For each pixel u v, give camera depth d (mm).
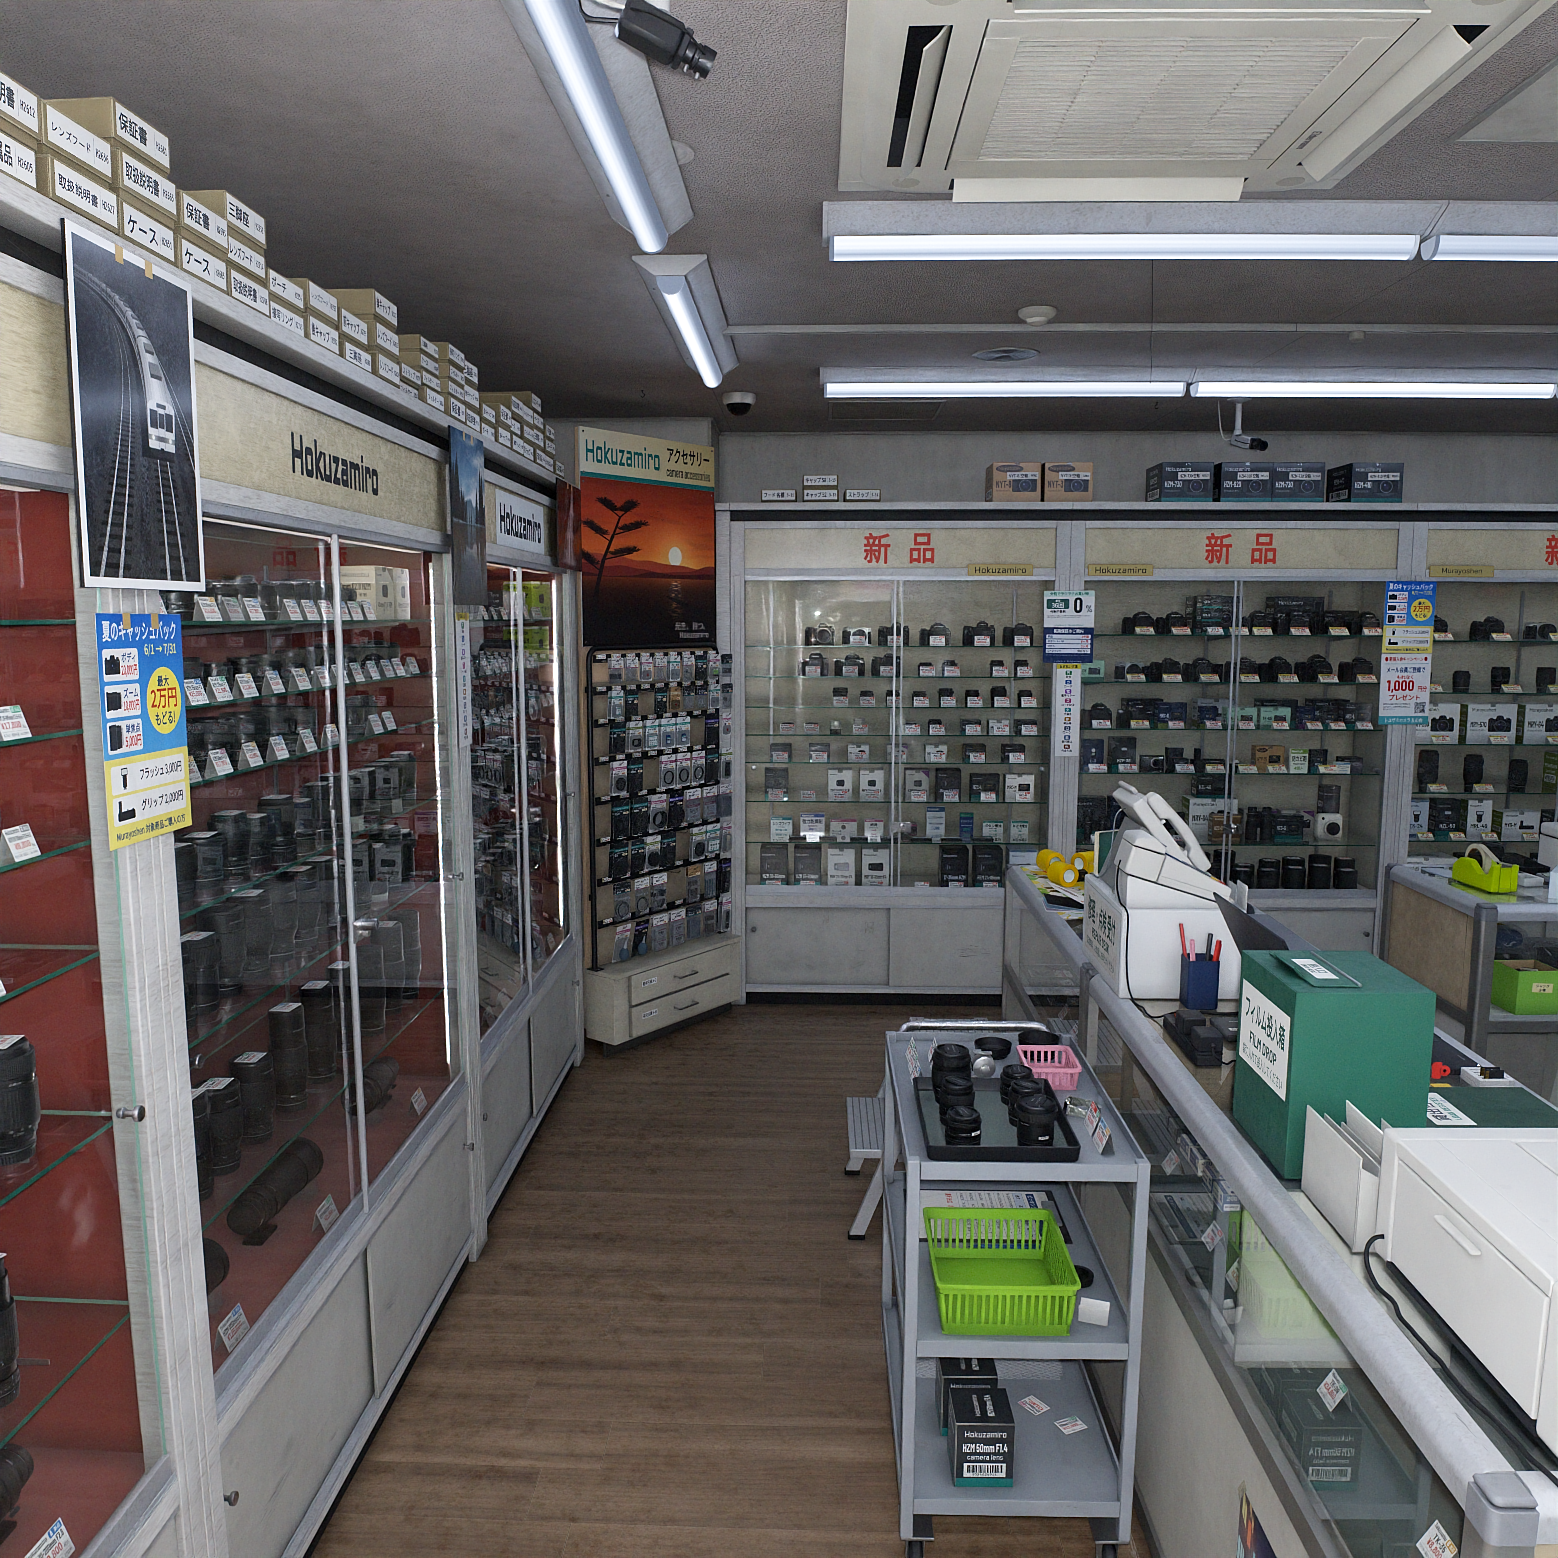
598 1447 2532
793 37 1767
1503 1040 3958
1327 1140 1590
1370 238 2525
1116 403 4826
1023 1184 2712
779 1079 4591
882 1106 3692
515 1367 2808
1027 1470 2225
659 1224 3485
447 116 2043
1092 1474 2212
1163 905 2516
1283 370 4092
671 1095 4437
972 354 3929
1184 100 1892
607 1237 3411
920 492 5614
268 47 1780
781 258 2880
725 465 5634
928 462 5595
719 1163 3880
